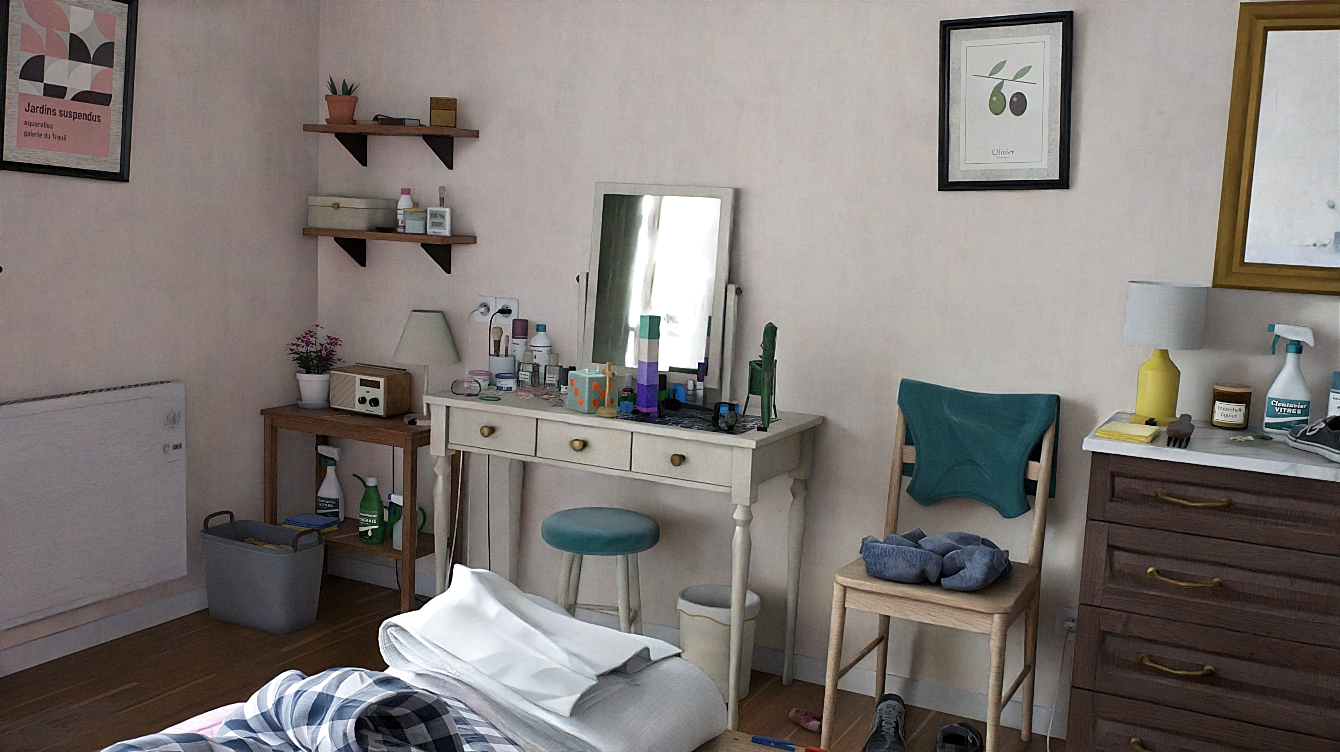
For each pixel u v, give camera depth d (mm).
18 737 3028
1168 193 3044
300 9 4096
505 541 4041
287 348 4198
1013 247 3224
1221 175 2987
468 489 4047
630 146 3696
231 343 3983
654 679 2010
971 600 2875
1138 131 3061
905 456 3324
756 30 3482
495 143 3908
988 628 2874
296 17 4085
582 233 3799
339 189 4208
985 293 3268
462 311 4029
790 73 3450
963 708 3395
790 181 3481
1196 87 2993
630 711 1907
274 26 4007
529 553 4003
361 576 4321
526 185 3872
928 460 3288
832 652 3044
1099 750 2817
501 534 4046
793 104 3454
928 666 3438
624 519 3493
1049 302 3197
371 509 3958
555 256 3850
